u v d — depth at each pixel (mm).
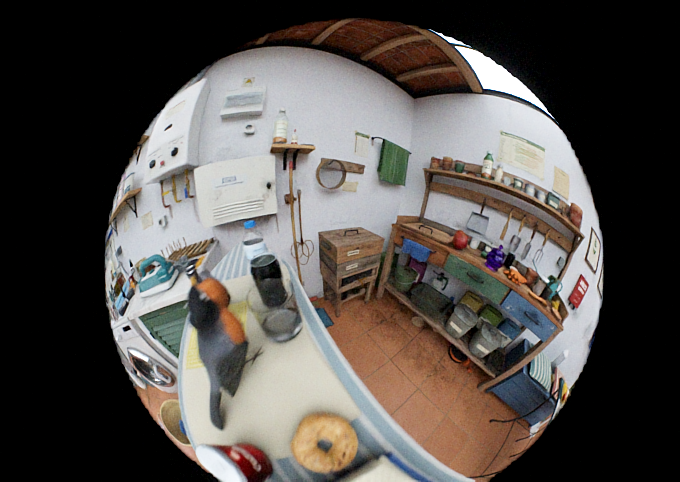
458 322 832
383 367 917
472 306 937
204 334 92
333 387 168
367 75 471
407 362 950
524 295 404
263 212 667
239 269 392
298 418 119
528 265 575
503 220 691
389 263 1300
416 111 850
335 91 512
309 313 290
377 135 899
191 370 108
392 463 56
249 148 512
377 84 560
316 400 147
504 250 742
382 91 625
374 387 782
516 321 685
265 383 151
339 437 95
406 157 1093
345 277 1054
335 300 1204
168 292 237
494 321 765
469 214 927
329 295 1369
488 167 568
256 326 236
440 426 477
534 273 421
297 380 169
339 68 363
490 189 700
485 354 654
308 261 1201
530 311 368
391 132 938
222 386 96
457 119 611
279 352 203
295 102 465
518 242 588
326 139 737
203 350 91
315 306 1386
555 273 354
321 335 248
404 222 1182
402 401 686
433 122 798
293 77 314
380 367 918
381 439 103
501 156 497
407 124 951
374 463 54
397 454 79
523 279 463
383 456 68
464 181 859
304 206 936
